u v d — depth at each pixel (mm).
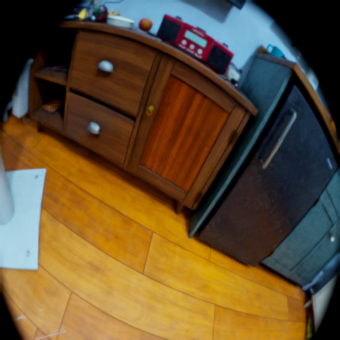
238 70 659
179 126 635
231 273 896
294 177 549
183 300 698
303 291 1155
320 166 471
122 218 791
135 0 598
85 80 559
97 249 654
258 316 798
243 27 592
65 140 878
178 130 645
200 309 703
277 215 678
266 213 687
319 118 407
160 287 690
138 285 654
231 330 693
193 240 909
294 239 765
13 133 685
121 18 436
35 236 519
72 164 814
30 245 488
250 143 553
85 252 621
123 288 619
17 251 438
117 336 505
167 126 645
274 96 431
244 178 622
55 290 478
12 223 471
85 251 624
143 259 728
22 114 694
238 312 768
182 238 884
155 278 703
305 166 504
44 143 787
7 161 583
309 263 856
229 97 519
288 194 601
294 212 641
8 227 450
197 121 608
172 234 870
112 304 565
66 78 610
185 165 728
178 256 814
